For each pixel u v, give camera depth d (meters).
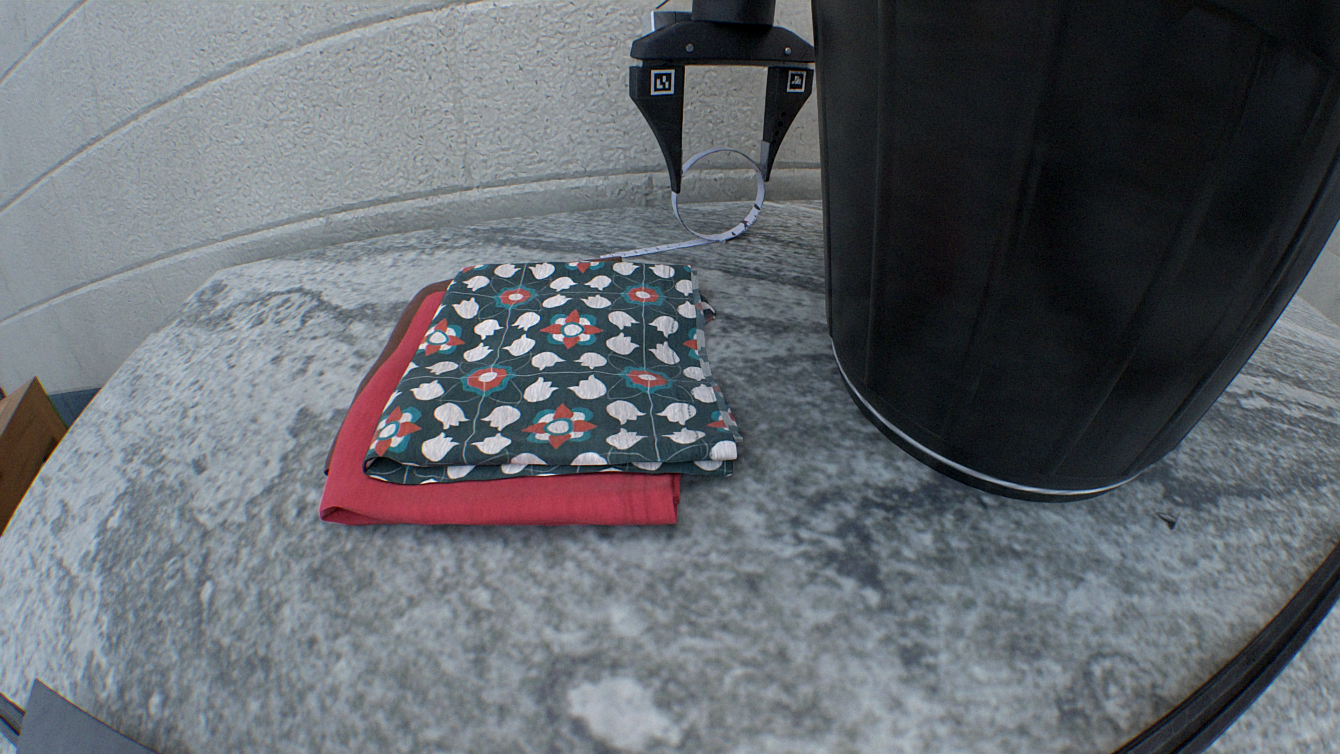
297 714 0.102
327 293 0.346
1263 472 0.226
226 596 0.126
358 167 0.423
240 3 0.262
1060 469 0.190
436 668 0.136
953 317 0.175
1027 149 0.124
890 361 0.215
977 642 0.162
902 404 0.220
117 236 0.309
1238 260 0.112
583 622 0.163
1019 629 0.165
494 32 0.394
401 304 0.335
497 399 0.221
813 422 0.261
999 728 0.132
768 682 0.150
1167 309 0.129
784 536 0.202
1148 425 0.166
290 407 0.230
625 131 0.491
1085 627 0.162
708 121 0.506
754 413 0.264
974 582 0.184
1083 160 0.116
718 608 0.173
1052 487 0.203
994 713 0.137
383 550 0.171
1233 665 0.118
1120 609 0.166
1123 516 0.208
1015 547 0.198
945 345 0.185
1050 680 0.145
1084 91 0.105
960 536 0.203
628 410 0.230
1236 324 0.129
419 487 0.184
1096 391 0.158
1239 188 0.098
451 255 0.408
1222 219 0.105
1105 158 0.112
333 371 0.263
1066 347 0.153
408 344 0.260
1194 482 0.224
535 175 0.493
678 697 0.143
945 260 0.166
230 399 0.225
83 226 0.266
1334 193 0.092
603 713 0.135
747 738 0.133
